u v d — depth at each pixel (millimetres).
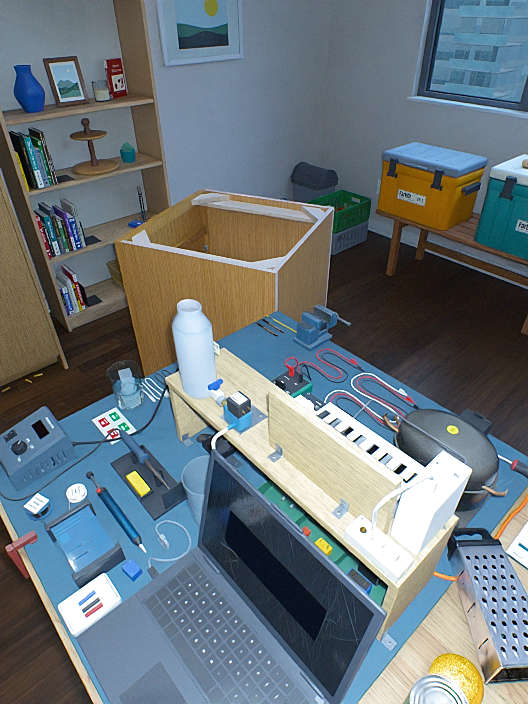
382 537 619
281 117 3417
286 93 3346
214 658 672
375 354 2497
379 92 3258
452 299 2940
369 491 609
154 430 1051
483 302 2908
